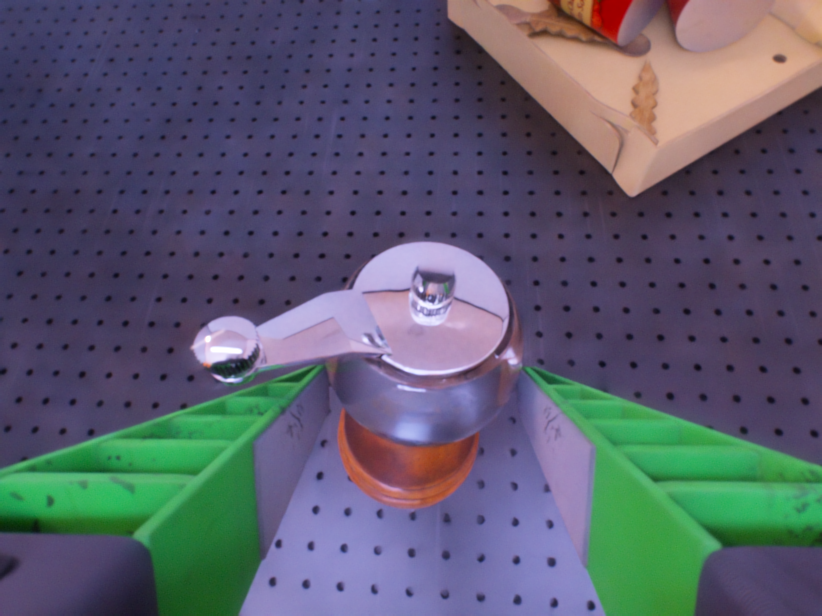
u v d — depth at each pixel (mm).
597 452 79
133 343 432
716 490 62
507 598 333
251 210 482
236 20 602
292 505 367
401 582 341
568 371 393
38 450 398
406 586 340
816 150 466
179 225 481
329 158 502
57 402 414
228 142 521
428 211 468
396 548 350
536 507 354
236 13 607
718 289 413
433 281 105
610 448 75
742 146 471
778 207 441
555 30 527
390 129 512
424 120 514
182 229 479
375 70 549
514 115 508
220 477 68
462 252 126
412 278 108
